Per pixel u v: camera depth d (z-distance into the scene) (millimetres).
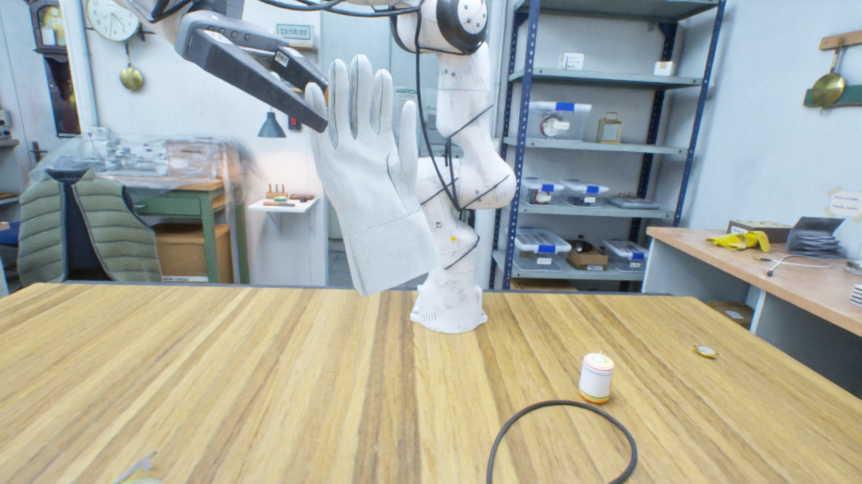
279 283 2549
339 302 1041
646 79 1965
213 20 402
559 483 543
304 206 2162
